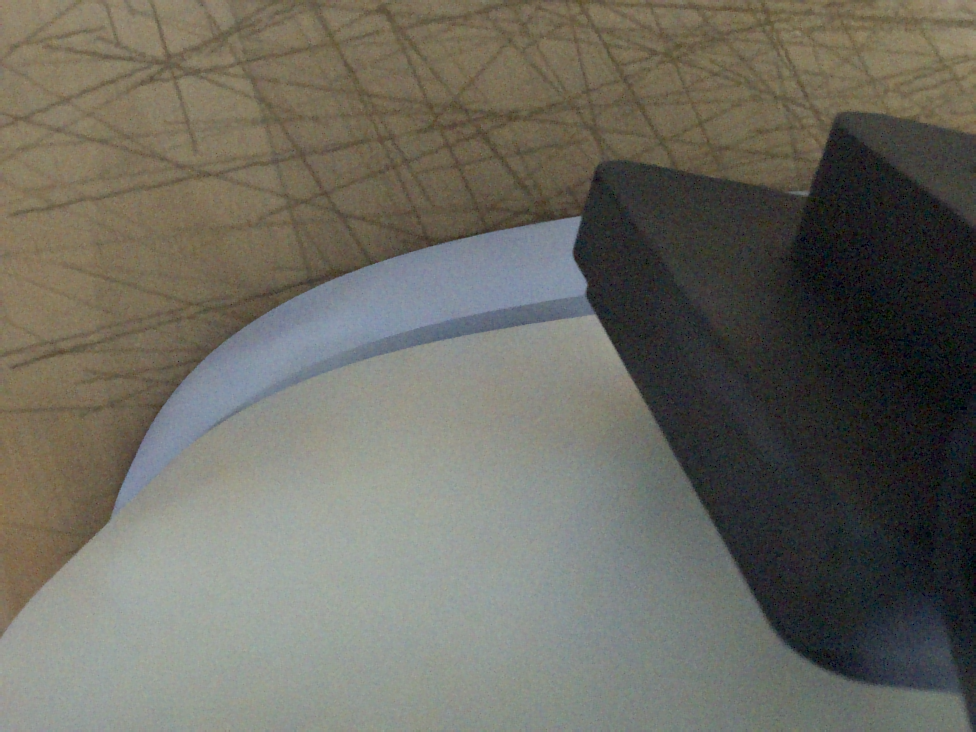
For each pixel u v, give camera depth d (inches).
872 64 4.60
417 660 3.07
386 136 4.84
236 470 3.69
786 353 2.38
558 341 4.13
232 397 4.65
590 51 4.69
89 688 3.37
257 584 3.26
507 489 3.22
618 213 2.95
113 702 3.33
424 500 3.25
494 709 3.01
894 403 2.30
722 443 2.28
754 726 2.90
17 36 4.89
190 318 5.09
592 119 4.75
